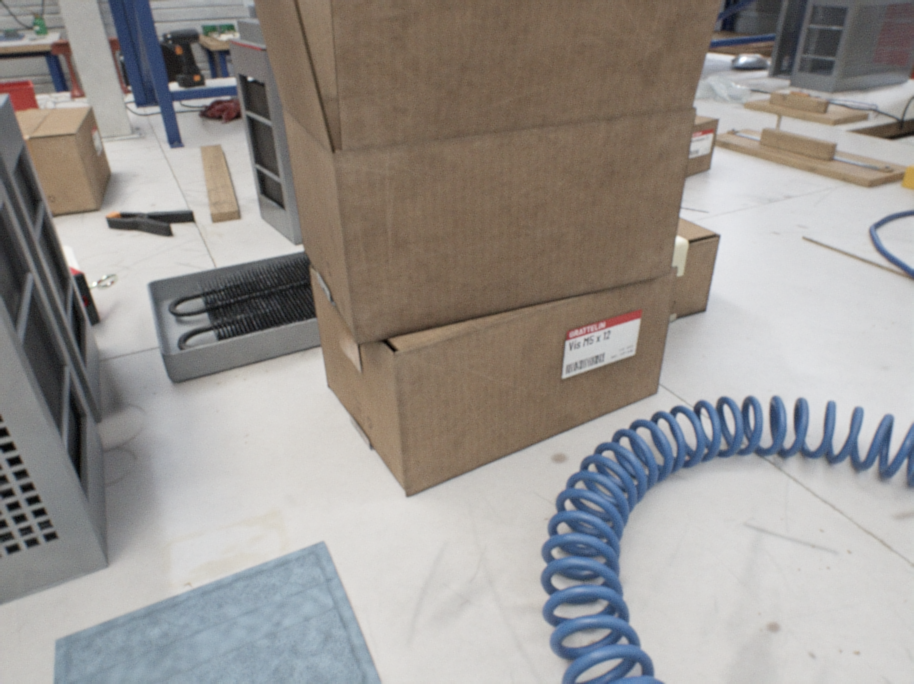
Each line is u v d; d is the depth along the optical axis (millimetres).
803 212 1160
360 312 484
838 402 669
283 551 515
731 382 704
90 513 492
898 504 544
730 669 422
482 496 563
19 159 675
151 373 746
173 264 1020
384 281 480
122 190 1369
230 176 1443
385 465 600
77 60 1669
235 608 465
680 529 525
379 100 413
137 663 430
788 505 546
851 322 812
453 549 513
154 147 1694
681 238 773
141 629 452
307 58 395
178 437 643
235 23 5136
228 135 1796
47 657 440
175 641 443
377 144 430
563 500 501
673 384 703
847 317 824
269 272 900
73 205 1229
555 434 629
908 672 417
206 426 657
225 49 4554
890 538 512
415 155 444
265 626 452
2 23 4491
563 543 452
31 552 469
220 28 4658
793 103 1848
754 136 1566
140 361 770
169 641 444
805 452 589
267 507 557
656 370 668
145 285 954
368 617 461
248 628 451
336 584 481
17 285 506
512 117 458
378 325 495
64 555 482
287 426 654
